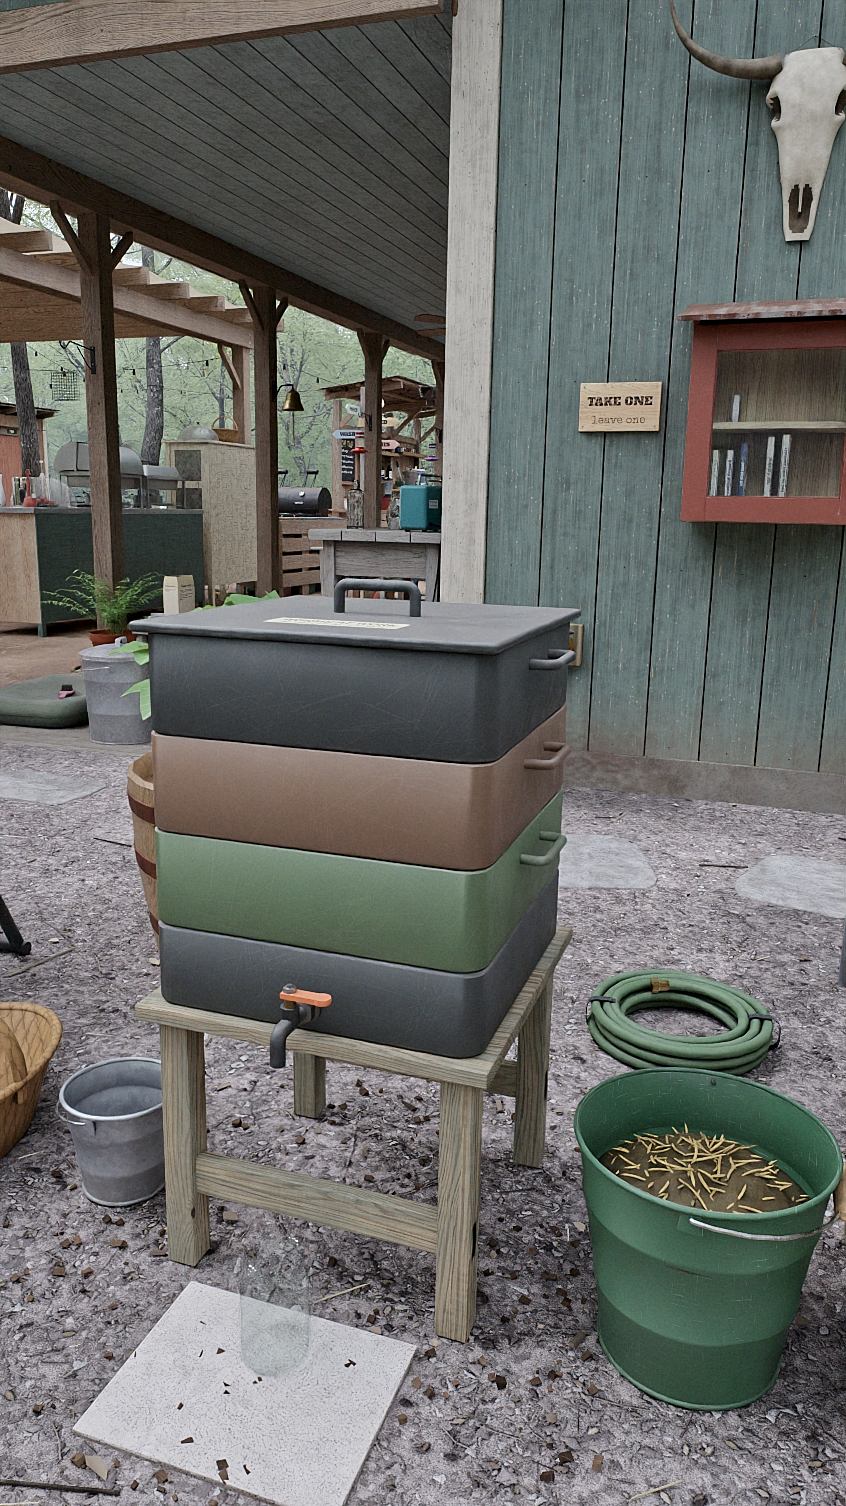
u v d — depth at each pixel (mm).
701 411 3136
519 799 1214
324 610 1337
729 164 3204
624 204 3322
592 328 3429
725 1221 1056
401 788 1113
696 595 3490
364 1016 1184
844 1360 1223
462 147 3433
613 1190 1118
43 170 5087
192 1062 1296
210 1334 1235
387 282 7782
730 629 3475
